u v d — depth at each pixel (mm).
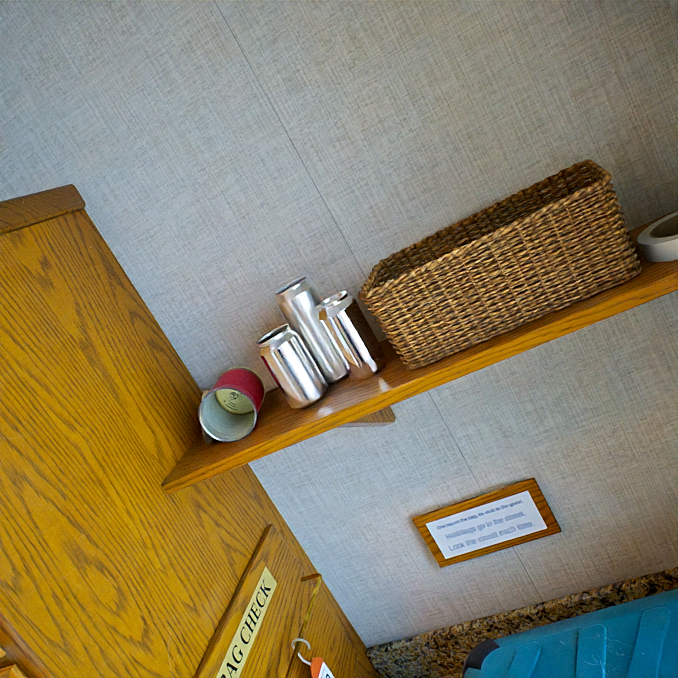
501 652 1001
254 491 1240
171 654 899
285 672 1075
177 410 1133
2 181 1165
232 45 1001
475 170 996
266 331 1167
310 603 1140
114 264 1144
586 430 1113
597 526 1176
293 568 1221
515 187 993
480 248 802
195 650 941
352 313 937
